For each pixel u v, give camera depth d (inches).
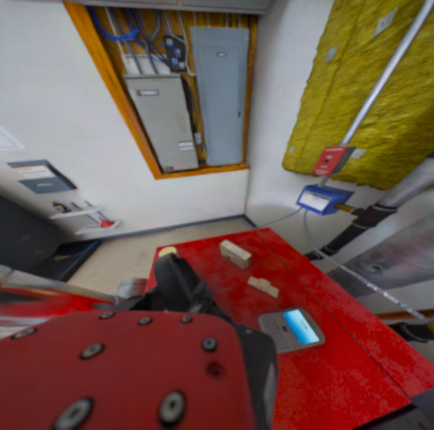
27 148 35.73
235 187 61.12
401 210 17.19
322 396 7.09
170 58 31.59
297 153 28.64
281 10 24.90
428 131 12.81
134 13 25.42
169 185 53.16
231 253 14.32
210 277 14.38
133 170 45.88
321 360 8.26
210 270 15.22
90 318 2.19
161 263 5.44
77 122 34.05
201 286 4.23
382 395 6.97
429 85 12.27
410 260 9.53
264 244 18.48
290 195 36.17
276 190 41.58
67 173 42.27
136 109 37.42
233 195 64.60
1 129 32.14
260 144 43.06
